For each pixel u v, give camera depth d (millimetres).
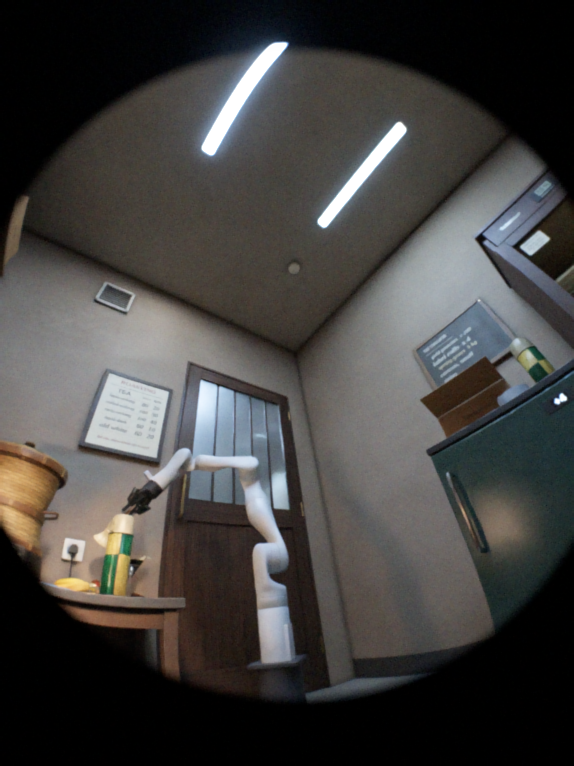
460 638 1091
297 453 2262
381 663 1317
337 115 1651
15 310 1471
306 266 2445
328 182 1966
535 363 923
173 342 2153
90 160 1612
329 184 1977
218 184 1885
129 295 2150
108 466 1362
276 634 707
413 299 2072
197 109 1528
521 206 1081
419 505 1533
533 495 694
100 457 1362
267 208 2054
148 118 1510
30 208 1719
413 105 1618
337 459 2152
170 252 2194
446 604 1221
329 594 1666
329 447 2263
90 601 660
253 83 1448
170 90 1411
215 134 1636
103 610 685
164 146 1654
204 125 1604
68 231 1923
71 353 1576
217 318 2684
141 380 1756
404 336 2029
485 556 732
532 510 682
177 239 2127
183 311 2440
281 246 2286
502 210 1148
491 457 821
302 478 2134
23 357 1371
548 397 743
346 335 2565
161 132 1589
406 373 1911
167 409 1752
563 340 1205
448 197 2088
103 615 675
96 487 1269
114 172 1707
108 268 2172
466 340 1615
